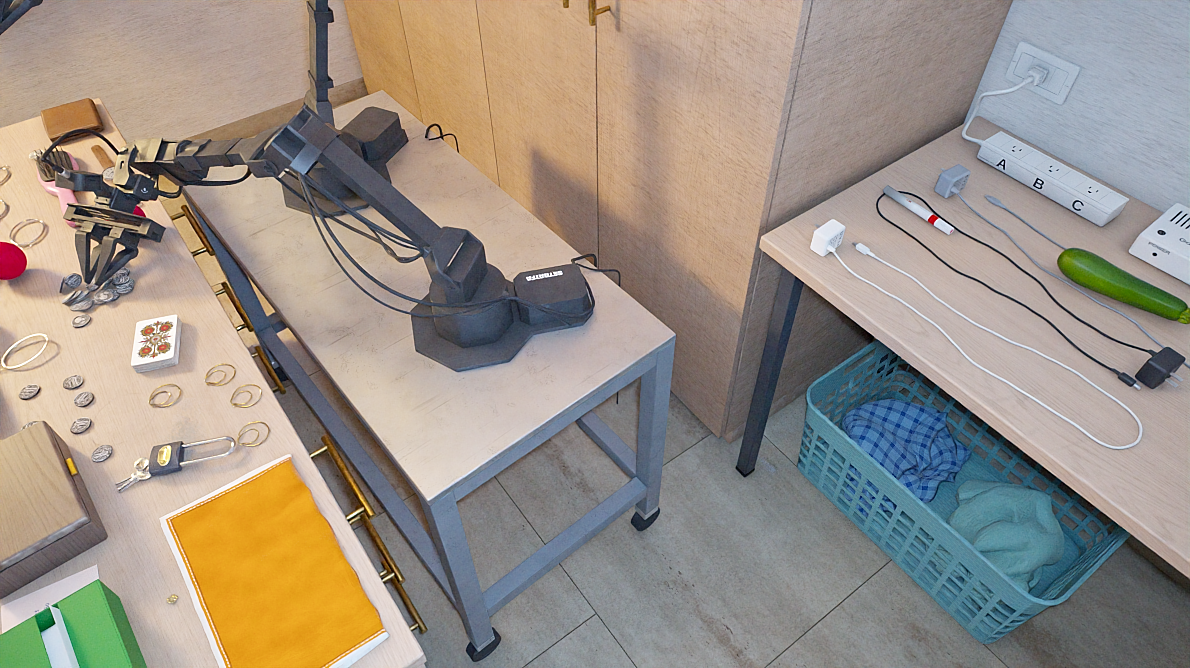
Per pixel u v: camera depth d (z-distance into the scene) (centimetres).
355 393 122.3
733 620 165.3
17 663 81.6
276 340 189.9
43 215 136.0
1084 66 137.5
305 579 92.1
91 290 123.6
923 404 201.7
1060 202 138.5
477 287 125.6
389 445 116.0
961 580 170.5
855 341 202.1
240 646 87.0
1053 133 147.2
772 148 125.0
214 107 267.0
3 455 97.5
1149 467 104.0
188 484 100.9
